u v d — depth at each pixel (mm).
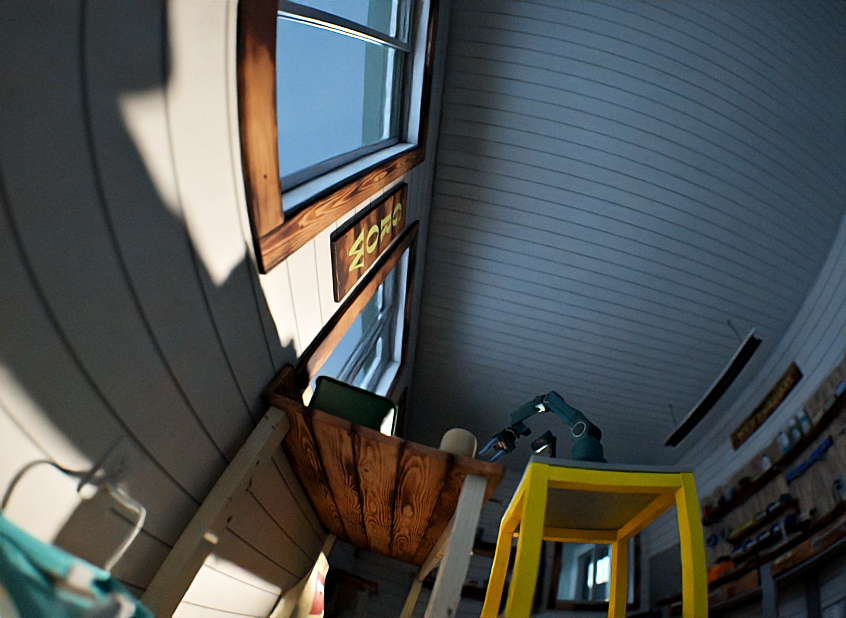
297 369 812
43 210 184
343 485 818
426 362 2680
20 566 62
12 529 80
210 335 495
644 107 1254
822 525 418
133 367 343
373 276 1200
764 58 756
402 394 2492
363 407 724
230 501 493
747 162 1133
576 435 783
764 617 427
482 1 1211
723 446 1886
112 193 266
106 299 289
